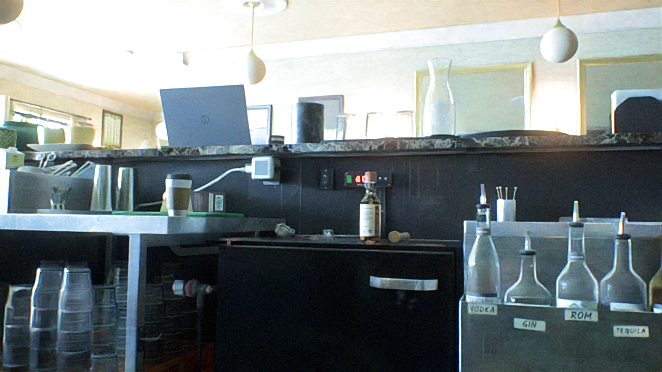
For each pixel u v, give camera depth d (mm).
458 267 1272
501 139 1558
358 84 5460
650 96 1470
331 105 5526
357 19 4962
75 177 1921
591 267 1096
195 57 6013
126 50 5975
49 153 2089
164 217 1205
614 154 1542
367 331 1230
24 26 5256
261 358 1308
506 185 1631
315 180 1827
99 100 8249
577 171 1570
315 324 1270
